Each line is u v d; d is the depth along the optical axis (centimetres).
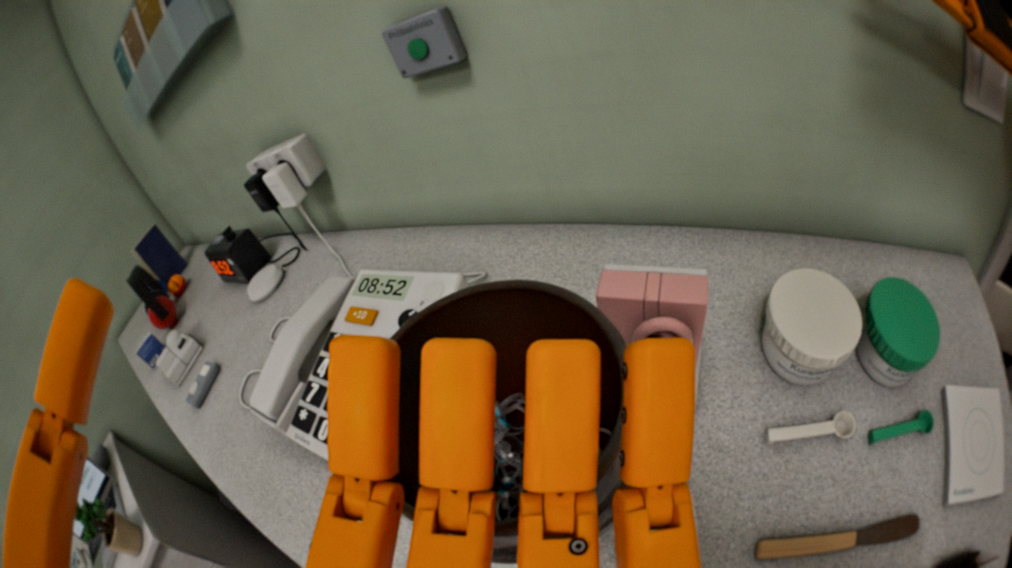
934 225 19.5
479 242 47.3
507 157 40.6
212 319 60.3
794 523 16.0
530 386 6.9
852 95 18.4
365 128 43.7
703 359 27.6
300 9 31.4
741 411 23.4
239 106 46.8
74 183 63.4
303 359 36.1
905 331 15.8
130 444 84.2
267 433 36.8
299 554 25.6
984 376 10.2
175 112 52.6
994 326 38.6
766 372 24.4
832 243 28.9
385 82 37.4
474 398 6.8
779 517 16.9
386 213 55.5
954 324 15.6
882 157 20.1
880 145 19.5
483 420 6.7
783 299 22.9
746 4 18.5
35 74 33.2
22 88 29.9
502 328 20.6
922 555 7.0
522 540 5.9
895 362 15.8
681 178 34.2
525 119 36.0
